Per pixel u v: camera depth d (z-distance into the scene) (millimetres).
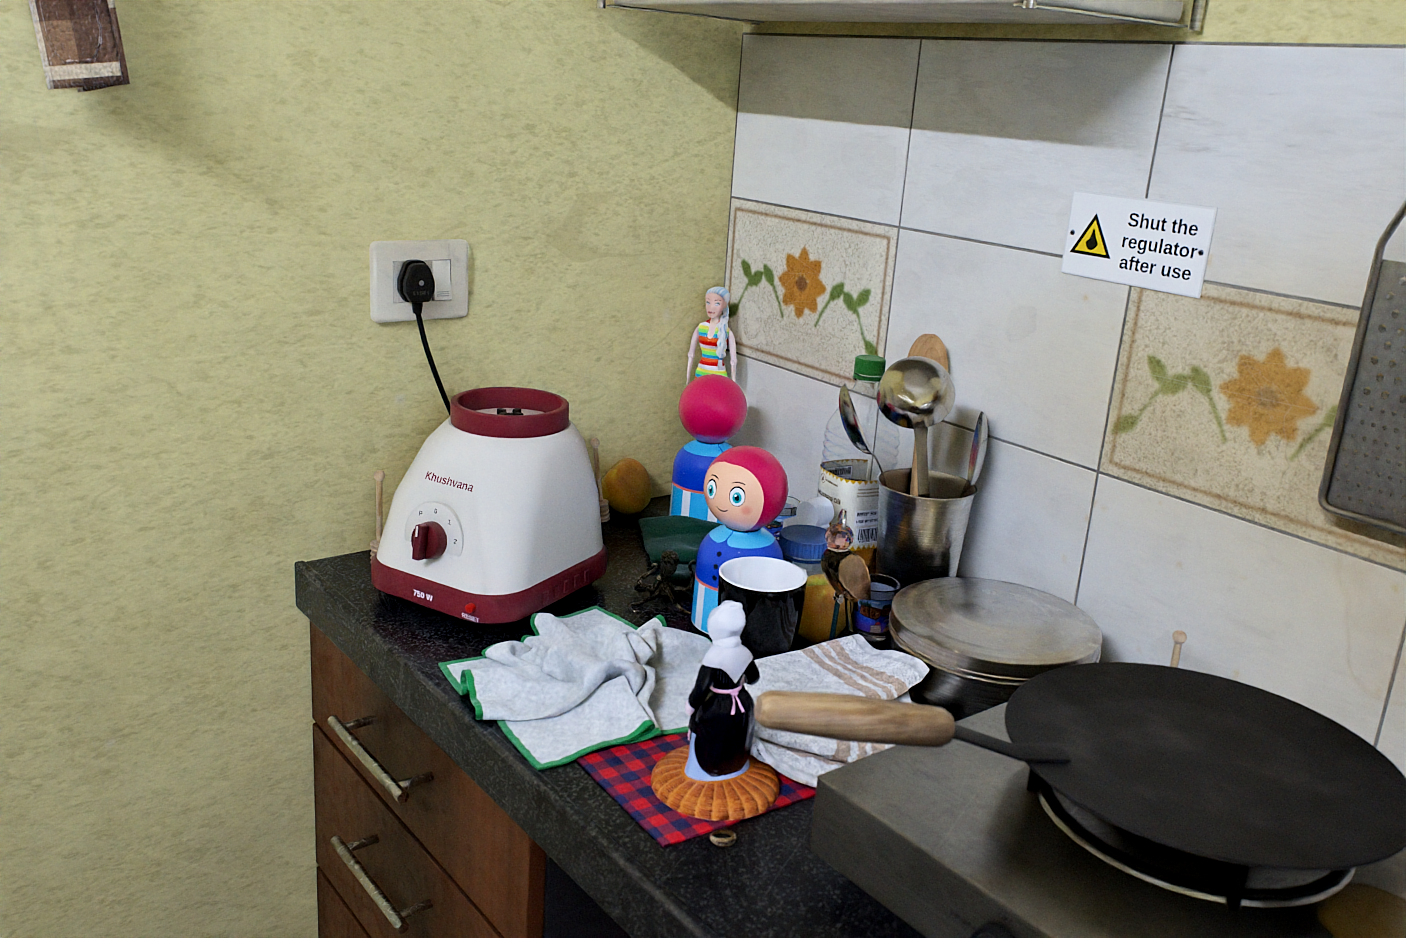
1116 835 820
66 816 1293
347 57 1250
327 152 1264
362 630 1229
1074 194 1190
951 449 1359
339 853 1283
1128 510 1192
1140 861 783
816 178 1469
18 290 1129
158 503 1259
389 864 1296
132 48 1130
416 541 1213
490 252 1410
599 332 1534
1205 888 762
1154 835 740
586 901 1086
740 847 917
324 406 1339
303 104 1237
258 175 1229
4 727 1229
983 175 1274
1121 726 875
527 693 1089
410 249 1341
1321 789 812
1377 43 965
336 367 1335
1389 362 956
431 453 1258
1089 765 819
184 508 1277
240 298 1252
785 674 1108
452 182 1358
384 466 1403
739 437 1651
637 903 876
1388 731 1027
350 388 1352
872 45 1371
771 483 1193
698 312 1622
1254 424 1081
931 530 1273
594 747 1022
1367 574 1022
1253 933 734
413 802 1220
